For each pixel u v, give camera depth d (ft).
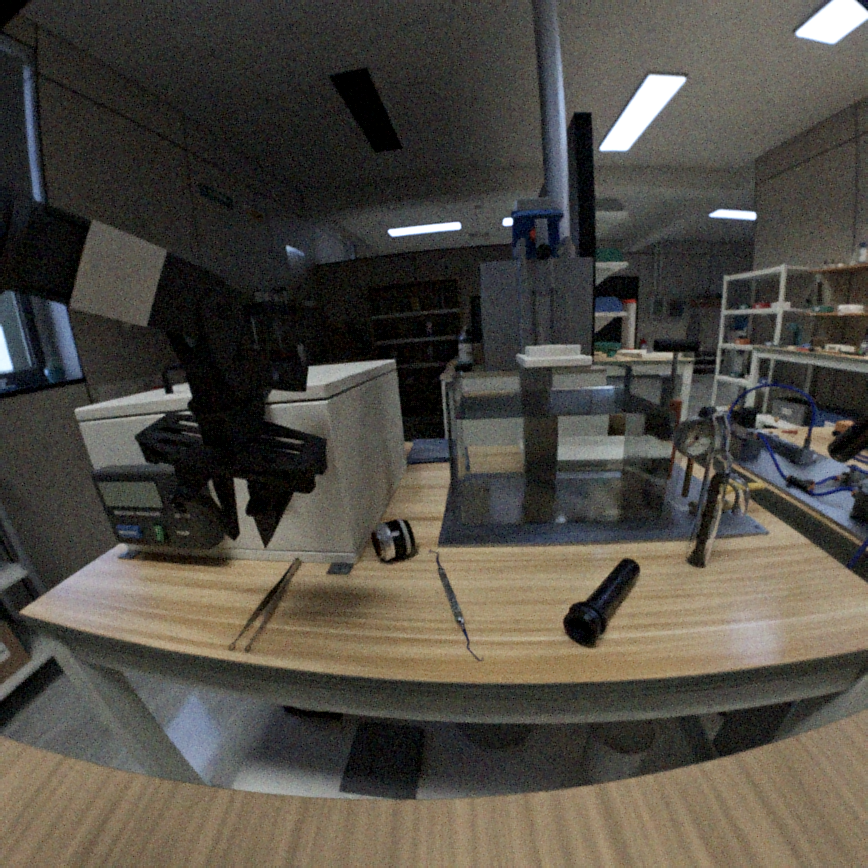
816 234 7.733
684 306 22.435
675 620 1.013
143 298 0.491
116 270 0.443
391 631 1.089
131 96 4.975
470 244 22.191
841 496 1.417
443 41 5.413
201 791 0.682
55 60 3.449
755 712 1.607
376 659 0.985
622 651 0.935
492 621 1.102
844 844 0.430
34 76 3.278
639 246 20.205
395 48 5.519
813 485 1.530
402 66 6.065
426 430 13.361
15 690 3.031
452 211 15.712
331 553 1.440
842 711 0.881
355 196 12.190
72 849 0.501
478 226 18.324
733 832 0.526
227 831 0.605
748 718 1.655
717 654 0.868
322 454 0.870
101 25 3.493
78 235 0.392
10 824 0.505
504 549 1.482
